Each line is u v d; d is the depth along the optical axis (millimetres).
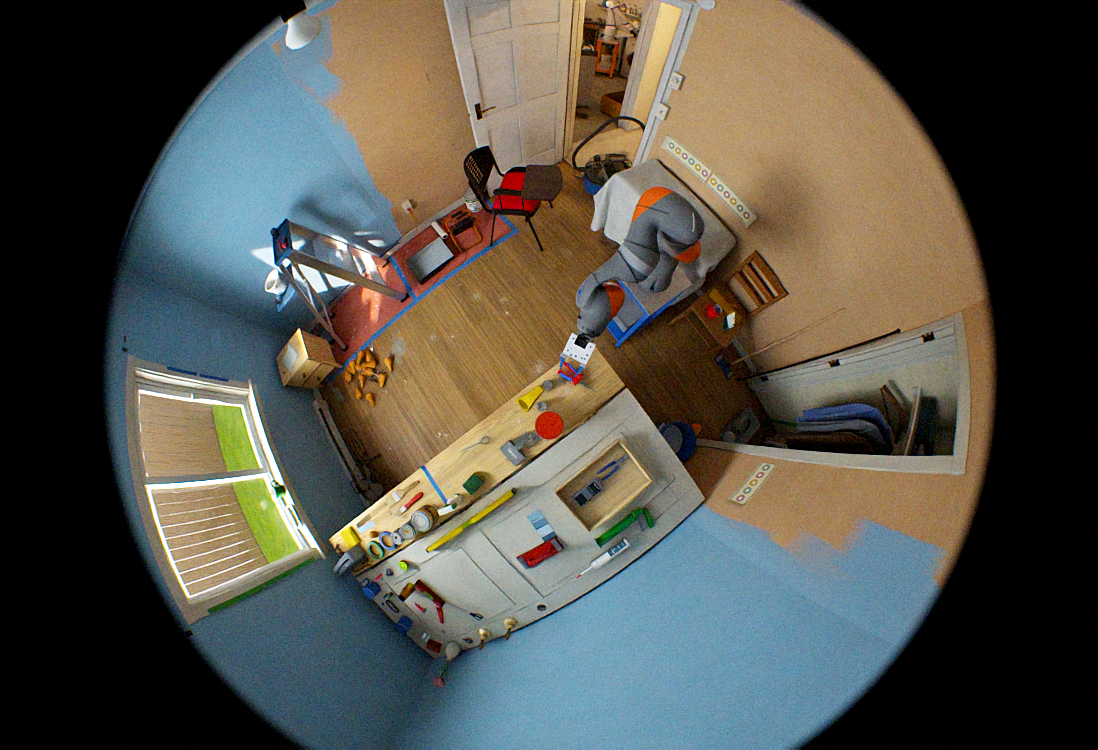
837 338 1120
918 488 207
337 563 1039
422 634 1106
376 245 2060
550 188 1580
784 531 675
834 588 305
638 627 766
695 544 1025
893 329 655
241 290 1154
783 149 739
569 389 1327
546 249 2291
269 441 1194
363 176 1381
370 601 1135
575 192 2392
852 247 723
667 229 733
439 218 2327
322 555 1064
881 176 303
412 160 1561
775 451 1095
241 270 1051
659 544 1221
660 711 325
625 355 2169
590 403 1319
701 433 2087
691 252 1004
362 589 1051
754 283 1591
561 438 1332
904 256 407
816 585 374
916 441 419
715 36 425
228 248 828
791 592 434
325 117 758
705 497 1296
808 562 472
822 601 307
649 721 302
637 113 2310
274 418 1355
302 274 1511
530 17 718
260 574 569
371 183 1487
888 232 446
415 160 1580
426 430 2070
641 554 1245
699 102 913
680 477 1273
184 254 459
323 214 1378
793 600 402
